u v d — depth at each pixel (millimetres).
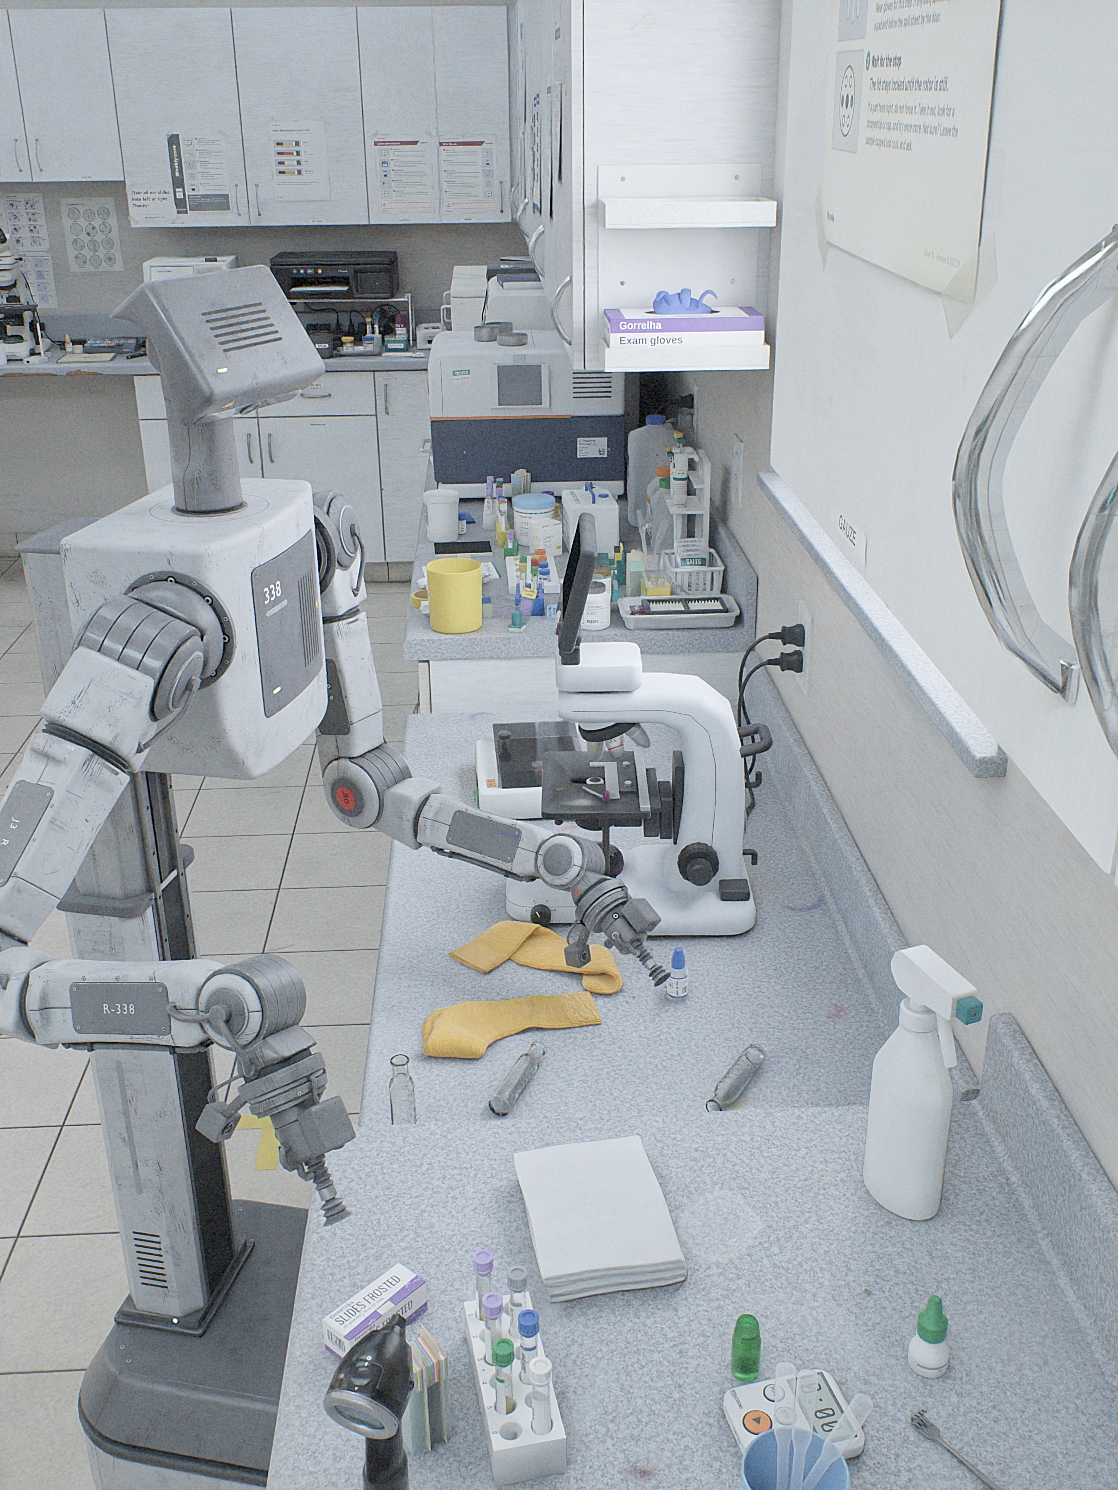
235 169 5453
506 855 1753
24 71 5283
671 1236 1186
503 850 1756
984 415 341
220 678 1482
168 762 1558
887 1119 1223
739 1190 1279
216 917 3490
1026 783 1299
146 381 5473
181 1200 1899
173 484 1537
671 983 1752
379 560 5802
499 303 3644
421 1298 1144
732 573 2719
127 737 1334
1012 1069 1295
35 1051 3000
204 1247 1965
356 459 5633
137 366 5425
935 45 463
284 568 1549
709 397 3078
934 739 1569
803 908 1963
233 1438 1856
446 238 5898
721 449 2940
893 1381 1087
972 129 429
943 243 458
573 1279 1155
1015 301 403
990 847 1400
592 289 2395
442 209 5548
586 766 1946
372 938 3394
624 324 2289
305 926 3447
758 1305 1157
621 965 1837
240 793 4121
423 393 5545
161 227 5824
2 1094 2869
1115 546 276
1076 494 365
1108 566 277
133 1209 1901
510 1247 1218
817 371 646
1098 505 274
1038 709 395
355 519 1793
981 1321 1139
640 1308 1155
